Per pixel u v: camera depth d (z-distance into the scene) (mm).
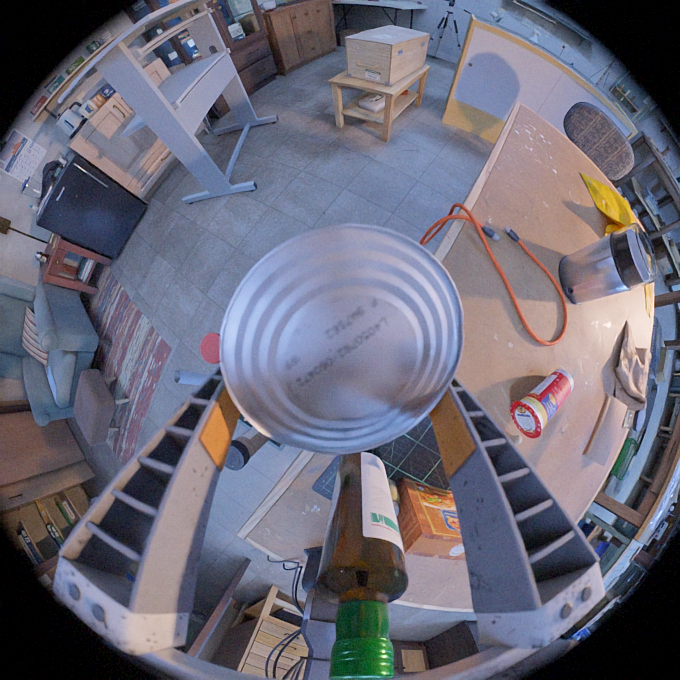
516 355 306
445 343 72
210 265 1168
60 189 479
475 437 58
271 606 778
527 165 328
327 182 1161
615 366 278
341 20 992
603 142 312
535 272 312
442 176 1123
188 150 752
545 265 311
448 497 269
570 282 280
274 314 59
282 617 810
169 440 53
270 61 1067
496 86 655
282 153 1205
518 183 326
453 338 72
